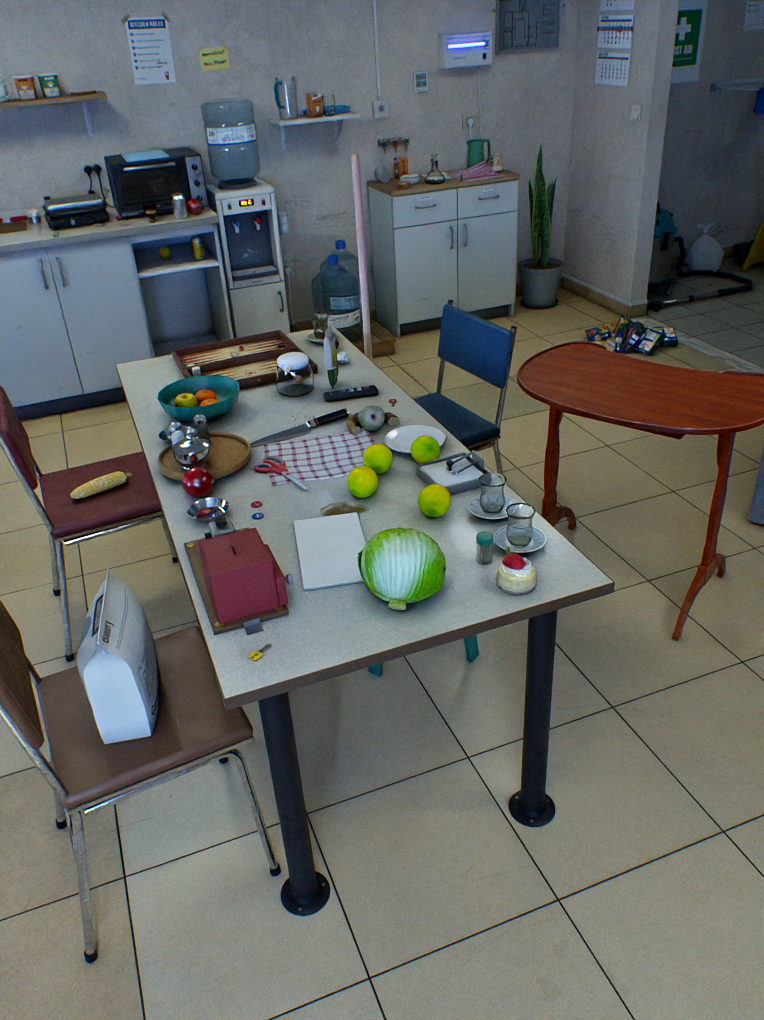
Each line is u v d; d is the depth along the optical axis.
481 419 2.969
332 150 4.834
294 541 1.881
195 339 4.976
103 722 1.716
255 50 4.451
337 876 1.985
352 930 1.868
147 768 1.684
